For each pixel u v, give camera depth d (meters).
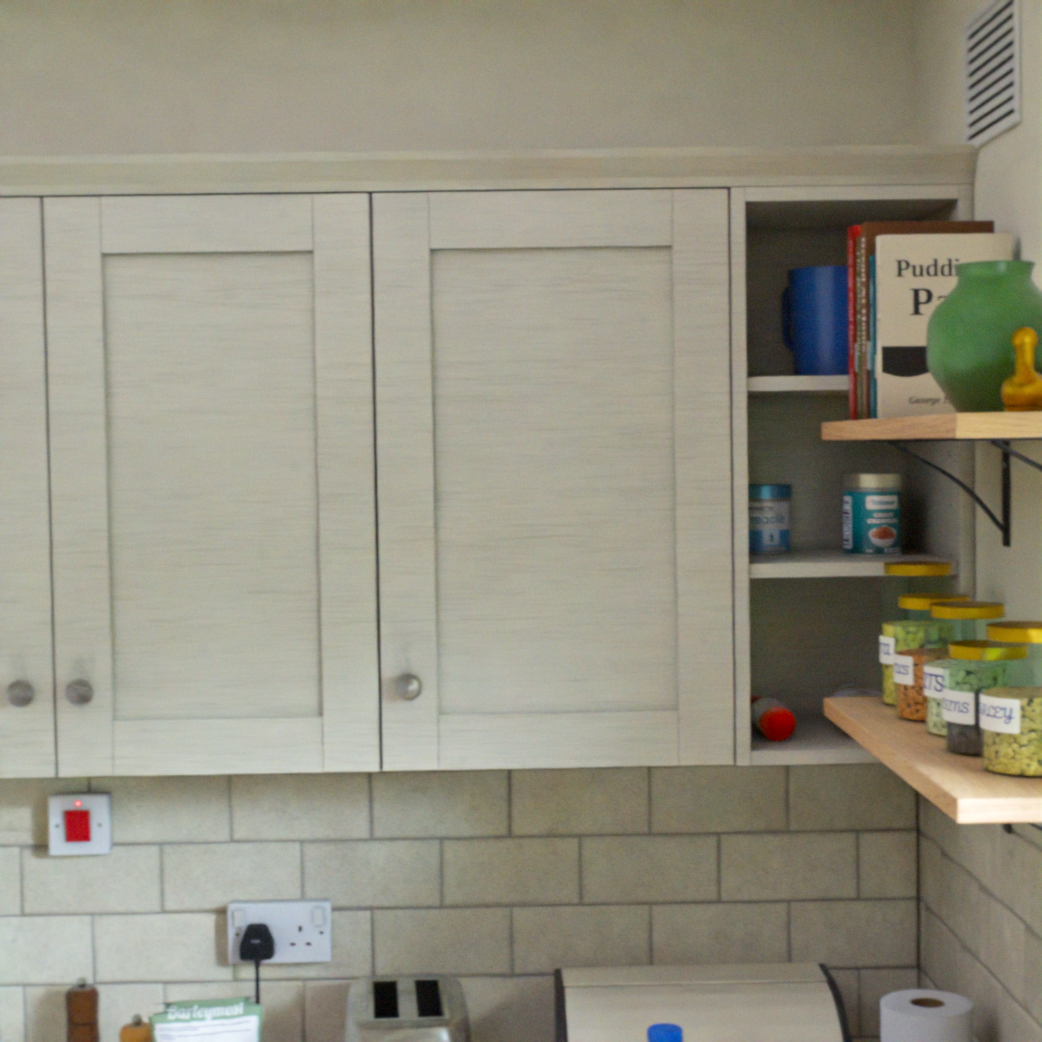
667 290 2.316
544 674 2.333
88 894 2.658
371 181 2.292
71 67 2.610
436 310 2.312
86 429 2.302
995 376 1.792
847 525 2.454
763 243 2.607
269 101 2.617
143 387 2.309
